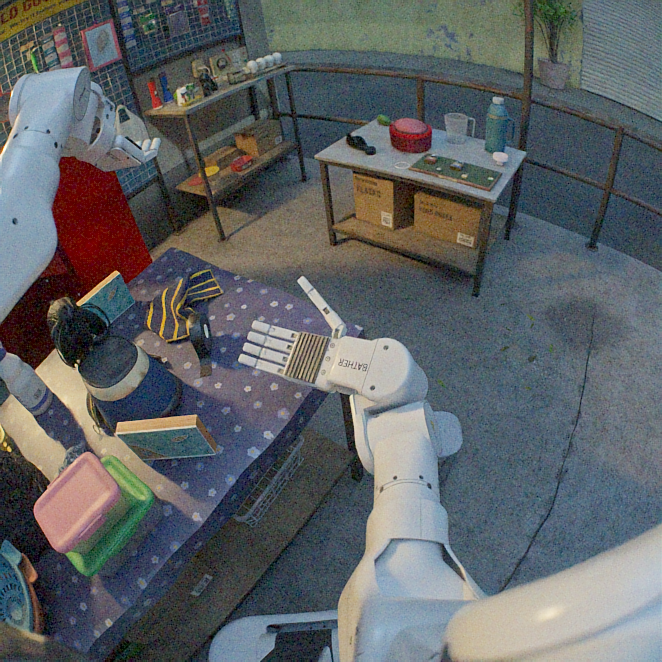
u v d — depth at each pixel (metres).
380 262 2.177
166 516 0.629
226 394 0.786
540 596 0.073
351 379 0.535
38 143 0.313
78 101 0.369
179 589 0.869
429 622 0.265
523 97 1.683
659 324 1.675
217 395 0.786
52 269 1.130
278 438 0.728
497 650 0.072
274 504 1.152
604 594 0.060
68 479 0.537
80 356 0.777
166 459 0.703
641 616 0.051
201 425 0.655
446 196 1.906
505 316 1.837
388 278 2.088
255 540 1.082
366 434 0.518
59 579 0.543
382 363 0.522
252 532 1.099
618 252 2.069
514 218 2.245
